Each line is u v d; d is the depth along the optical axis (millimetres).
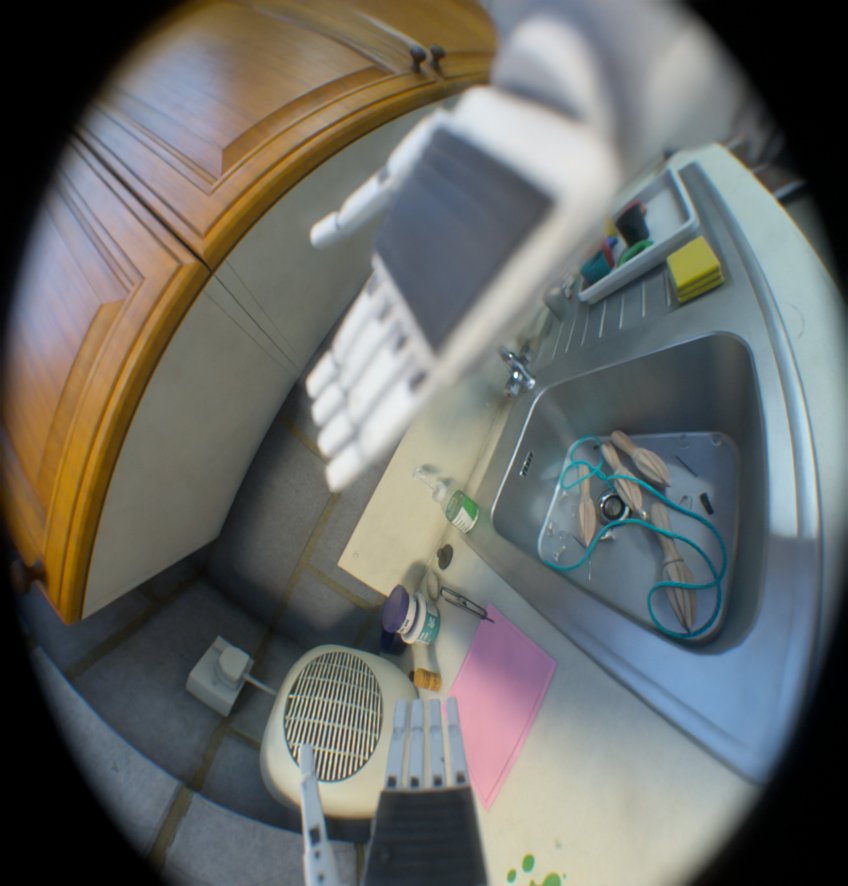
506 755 135
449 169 52
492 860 75
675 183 191
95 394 70
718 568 122
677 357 177
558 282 59
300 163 141
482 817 108
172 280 100
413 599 344
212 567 328
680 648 79
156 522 159
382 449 99
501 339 75
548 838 67
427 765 186
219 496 294
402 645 378
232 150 112
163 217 90
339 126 148
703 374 157
